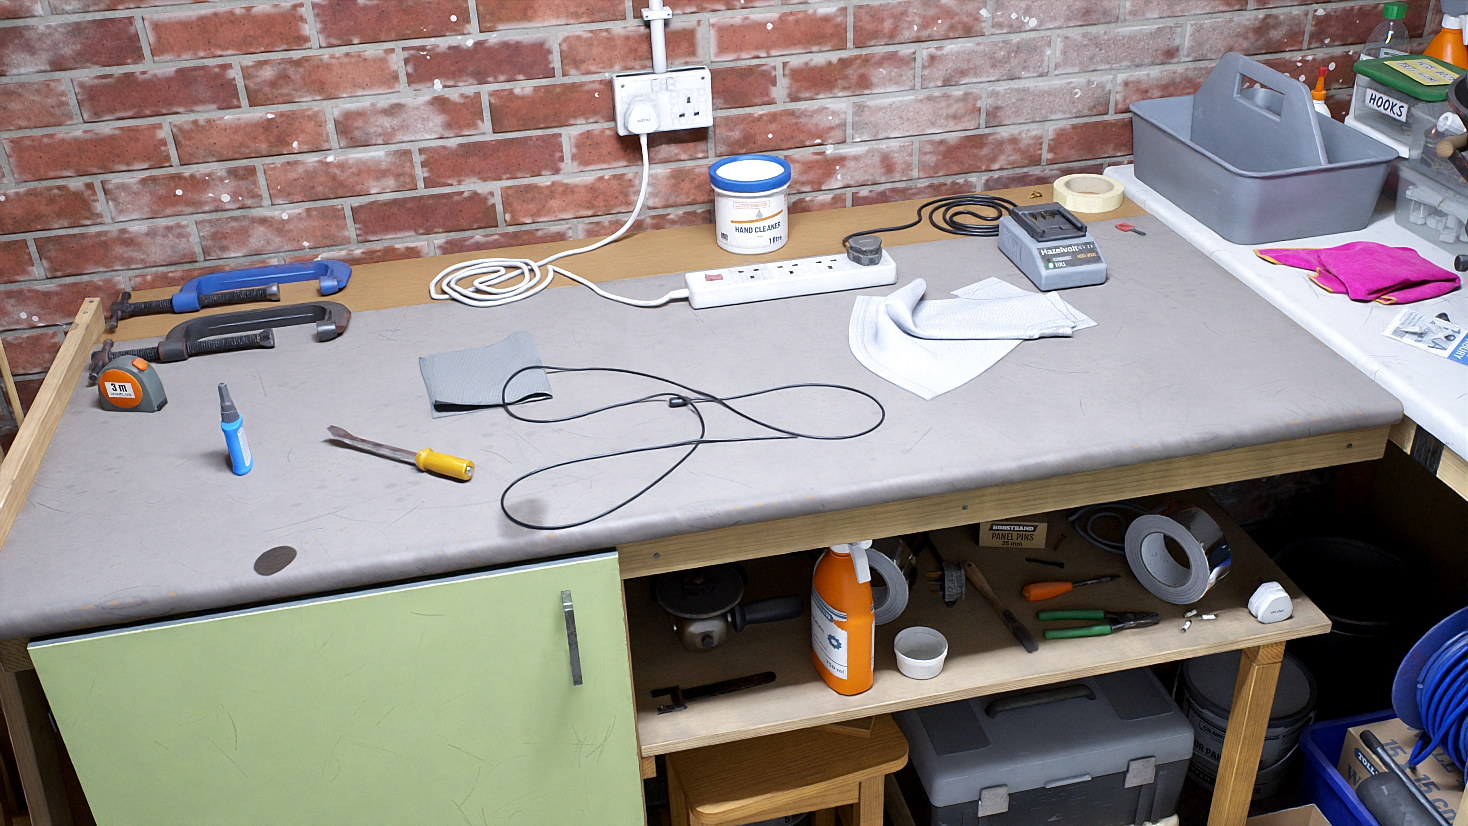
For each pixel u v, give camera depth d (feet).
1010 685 5.502
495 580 4.577
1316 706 8.003
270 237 6.513
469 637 4.672
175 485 4.927
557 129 6.558
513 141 6.534
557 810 5.168
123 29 5.917
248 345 5.852
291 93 6.202
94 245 6.351
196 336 5.959
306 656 4.566
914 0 6.612
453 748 4.905
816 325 5.865
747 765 5.798
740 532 4.776
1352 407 5.084
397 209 6.577
